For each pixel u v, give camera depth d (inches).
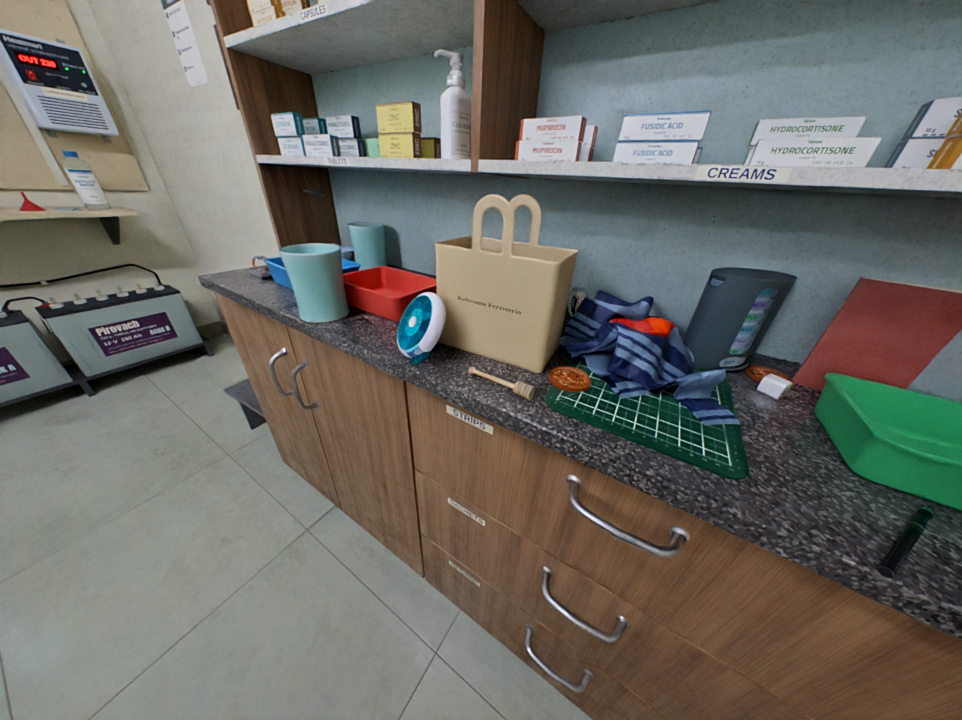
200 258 78.25
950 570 9.87
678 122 15.64
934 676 10.62
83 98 56.61
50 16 54.00
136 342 67.10
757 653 14.21
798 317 21.08
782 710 14.76
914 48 14.90
